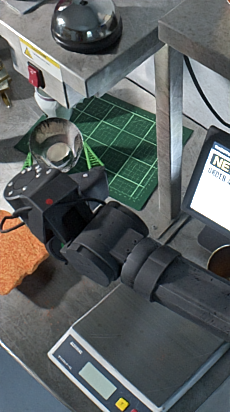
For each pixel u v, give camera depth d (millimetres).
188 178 1135
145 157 1168
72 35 664
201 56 630
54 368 842
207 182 979
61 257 625
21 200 589
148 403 766
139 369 794
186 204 1008
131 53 695
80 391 815
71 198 602
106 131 1217
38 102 1187
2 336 879
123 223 572
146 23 719
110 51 682
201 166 982
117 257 545
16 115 1248
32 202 561
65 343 843
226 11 659
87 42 668
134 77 1328
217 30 636
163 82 822
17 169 1142
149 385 774
